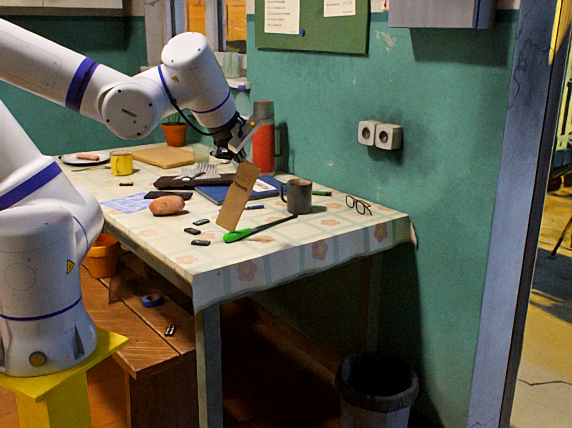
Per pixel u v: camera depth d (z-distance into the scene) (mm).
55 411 1124
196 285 1323
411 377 1754
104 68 1003
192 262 1386
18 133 1163
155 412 1706
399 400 1650
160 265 1637
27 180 1141
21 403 1150
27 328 1039
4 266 1003
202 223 1644
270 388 2130
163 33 3121
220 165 2337
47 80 969
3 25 961
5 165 1134
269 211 1768
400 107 1713
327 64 1941
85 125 3297
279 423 1943
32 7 2830
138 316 1774
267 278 1441
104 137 3382
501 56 1418
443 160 1620
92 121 3315
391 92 1731
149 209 1779
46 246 1012
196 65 1094
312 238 1548
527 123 1509
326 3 1869
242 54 2499
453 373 1732
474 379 1687
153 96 997
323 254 1548
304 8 1963
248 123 1262
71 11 3097
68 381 1054
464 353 1683
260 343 2430
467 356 1676
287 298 2400
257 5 2180
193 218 1700
